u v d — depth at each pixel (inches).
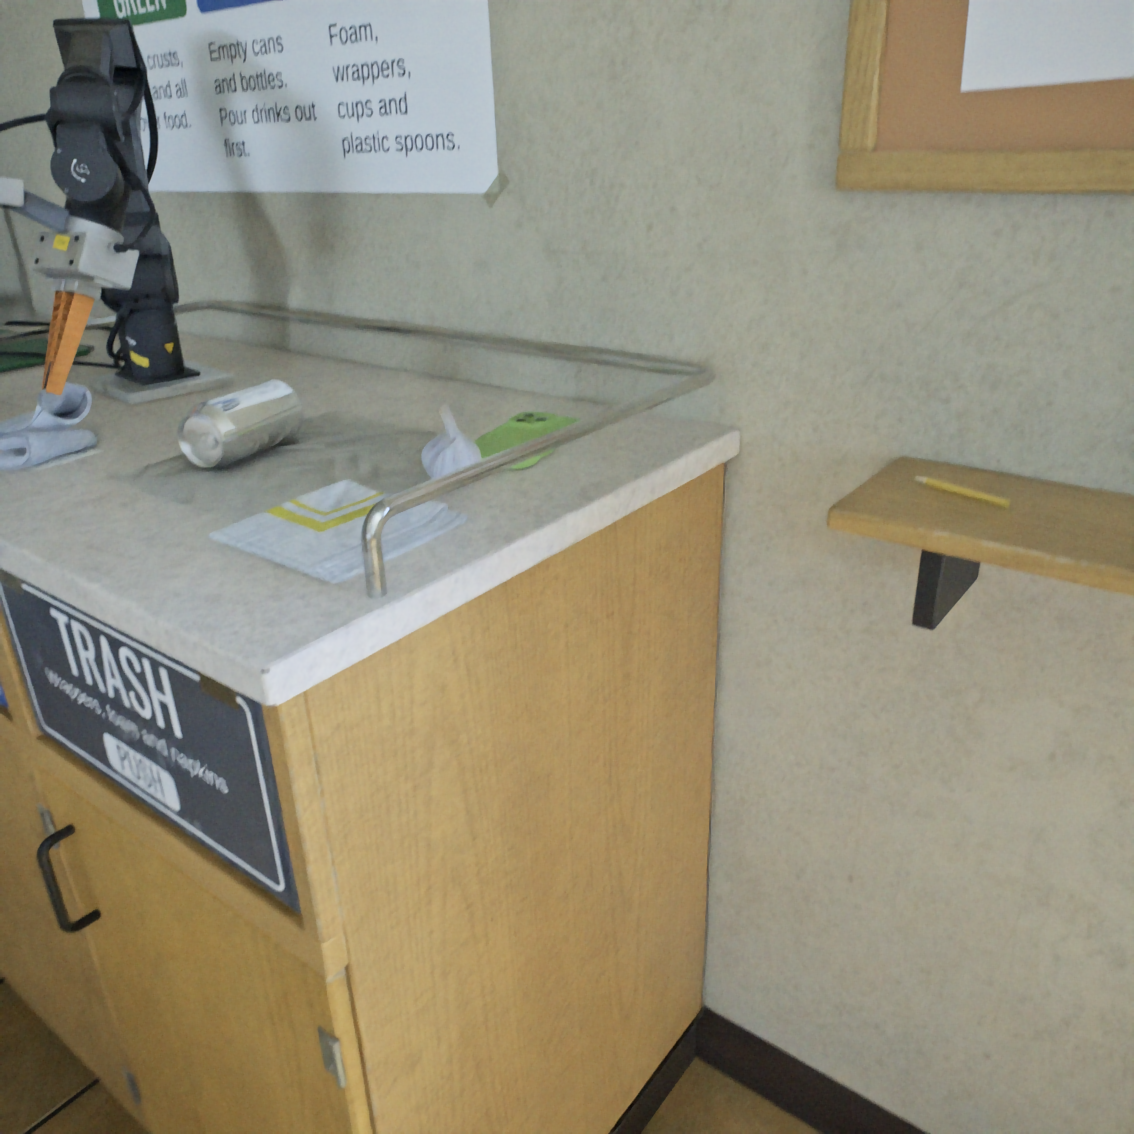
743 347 38.66
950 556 31.72
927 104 31.01
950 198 32.02
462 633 29.01
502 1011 36.17
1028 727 36.77
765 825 46.90
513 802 33.42
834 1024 48.70
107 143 37.69
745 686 44.66
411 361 51.05
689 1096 53.66
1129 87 27.61
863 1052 48.12
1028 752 37.13
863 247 34.34
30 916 47.69
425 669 28.03
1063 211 30.13
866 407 36.34
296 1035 30.94
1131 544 27.96
